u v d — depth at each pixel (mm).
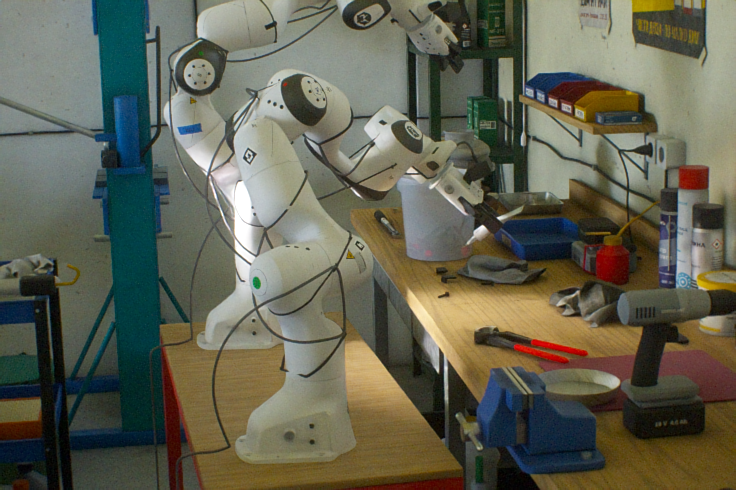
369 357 3321
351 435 2747
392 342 5766
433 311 3198
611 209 4049
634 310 2341
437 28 3405
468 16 4977
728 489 1893
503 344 2887
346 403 2739
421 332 3508
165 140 5476
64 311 5550
